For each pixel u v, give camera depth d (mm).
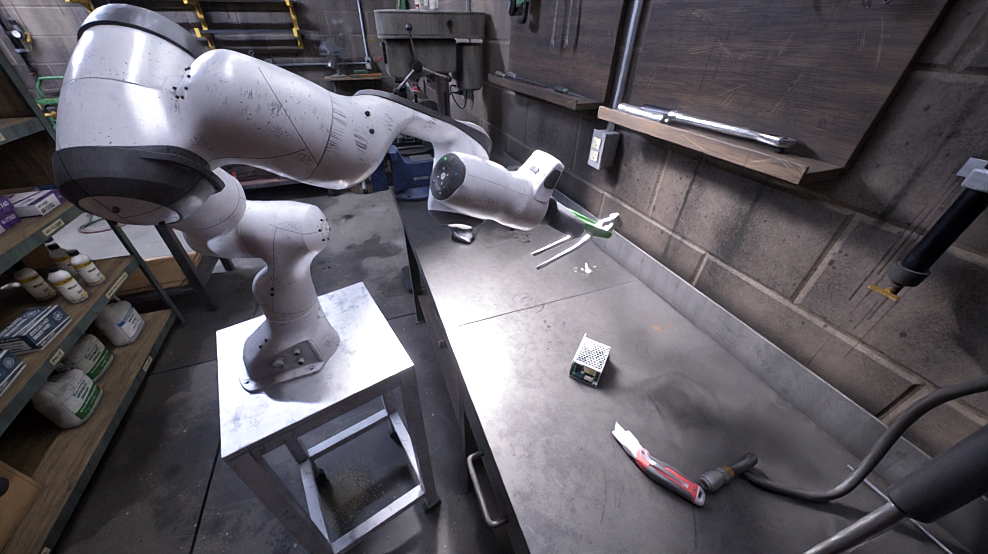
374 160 410
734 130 660
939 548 491
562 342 819
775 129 623
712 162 771
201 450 1474
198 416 1604
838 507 535
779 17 584
